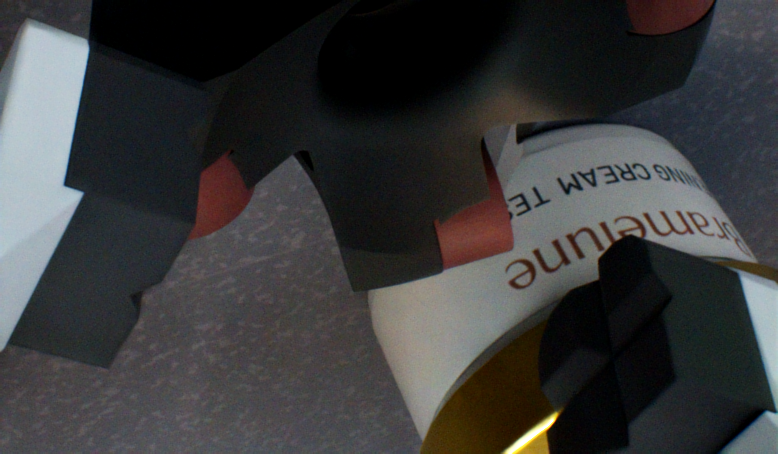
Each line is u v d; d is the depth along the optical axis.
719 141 0.238
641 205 0.208
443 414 0.201
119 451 0.243
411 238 0.150
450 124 0.147
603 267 0.126
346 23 0.151
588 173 0.211
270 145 0.136
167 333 0.224
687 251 0.203
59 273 0.102
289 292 0.227
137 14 0.132
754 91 0.231
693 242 0.205
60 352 0.108
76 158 0.098
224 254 0.215
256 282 0.223
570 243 0.203
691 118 0.231
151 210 0.098
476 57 0.146
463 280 0.208
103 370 0.226
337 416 0.259
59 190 0.095
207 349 0.231
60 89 0.102
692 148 0.237
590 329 0.126
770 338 0.119
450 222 0.151
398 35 0.153
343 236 0.147
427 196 0.149
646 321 0.119
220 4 0.131
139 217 0.098
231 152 0.133
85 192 0.096
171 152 0.102
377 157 0.146
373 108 0.146
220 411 0.245
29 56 0.102
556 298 0.199
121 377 0.229
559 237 0.204
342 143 0.143
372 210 0.147
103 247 0.100
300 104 0.137
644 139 0.221
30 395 0.224
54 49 0.104
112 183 0.098
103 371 0.226
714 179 0.245
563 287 0.200
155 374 0.231
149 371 0.230
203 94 0.108
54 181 0.095
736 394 0.112
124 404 0.234
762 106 0.235
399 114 0.147
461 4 0.151
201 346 0.230
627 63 0.142
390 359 0.225
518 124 0.158
